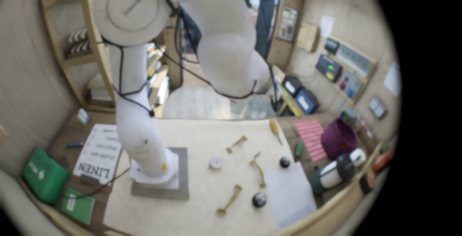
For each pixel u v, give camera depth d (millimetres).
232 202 262
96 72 821
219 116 1753
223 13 112
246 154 415
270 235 103
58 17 358
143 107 215
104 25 73
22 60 208
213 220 240
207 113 1806
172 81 2262
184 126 538
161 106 1709
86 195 250
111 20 71
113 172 348
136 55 216
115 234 115
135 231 200
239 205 268
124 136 171
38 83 323
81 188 270
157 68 1729
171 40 1766
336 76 737
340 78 707
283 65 1862
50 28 310
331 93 875
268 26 1601
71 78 533
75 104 611
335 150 267
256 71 206
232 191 310
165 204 284
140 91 244
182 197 294
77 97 600
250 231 190
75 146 408
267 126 514
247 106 1906
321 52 982
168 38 1746
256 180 327
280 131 481
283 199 245
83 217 182
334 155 271
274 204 241
